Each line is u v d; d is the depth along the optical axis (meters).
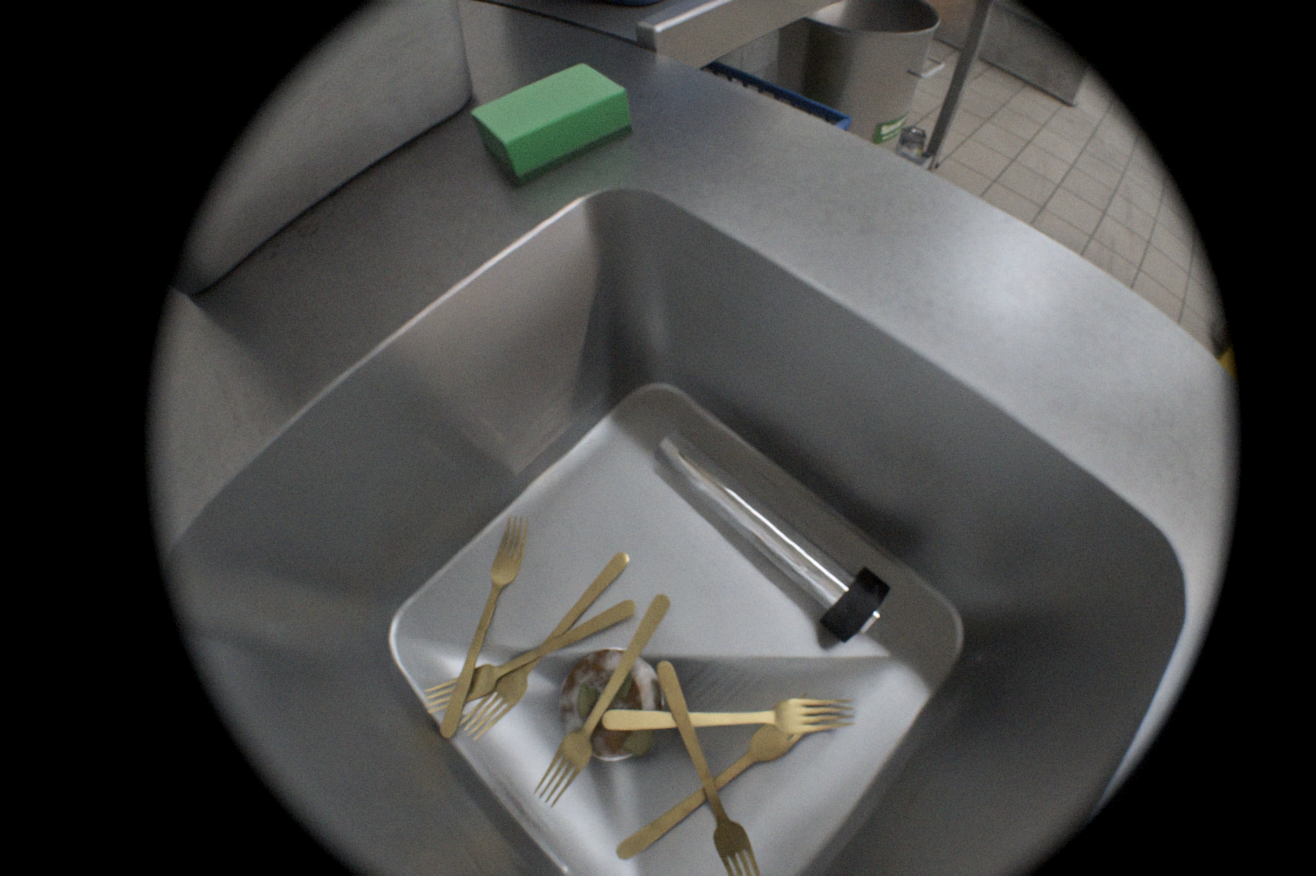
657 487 0.481
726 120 0.341
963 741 0.296
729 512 0.430
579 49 0.406
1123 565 0.230
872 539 0.447
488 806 0.347
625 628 0.424
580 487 0.484
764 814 0.357
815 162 0.316
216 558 0.245
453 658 0.416
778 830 0.351
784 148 0.324
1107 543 0.234
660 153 0.326
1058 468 0.229
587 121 0.310
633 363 0.487
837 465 0.397
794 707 0.383
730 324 0.360
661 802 0.364
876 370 0.281
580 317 0.383
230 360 0.265
